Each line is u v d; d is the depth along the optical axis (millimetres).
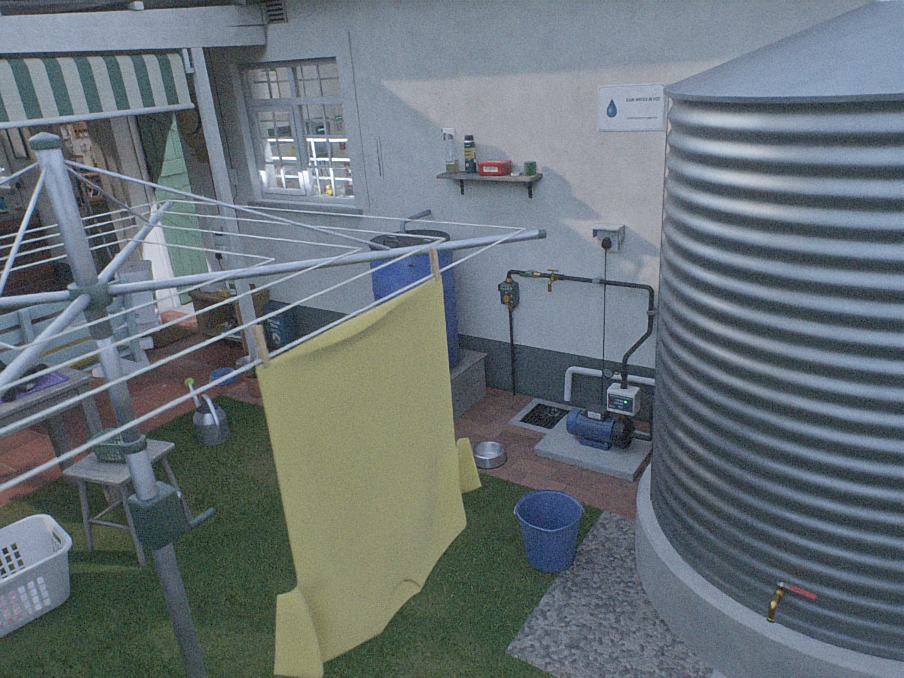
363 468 1372
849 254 1775
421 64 4053
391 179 4473
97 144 6116
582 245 3889
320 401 1241
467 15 3789
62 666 2710
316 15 4346
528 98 3760
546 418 4177
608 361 4051
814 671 2189
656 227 3620
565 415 4099
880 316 1786
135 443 1771
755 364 2057
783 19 3005
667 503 2625
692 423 2360
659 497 2739
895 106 1624
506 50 3735
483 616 2764
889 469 1922
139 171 6192
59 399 3337
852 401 1900
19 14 4103
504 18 3680
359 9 4157
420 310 1457
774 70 1914
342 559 1365
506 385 4539
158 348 5739
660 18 3265
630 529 3186
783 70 1887
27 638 2862
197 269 6796
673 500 2588
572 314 4082
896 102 1617
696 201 2119
